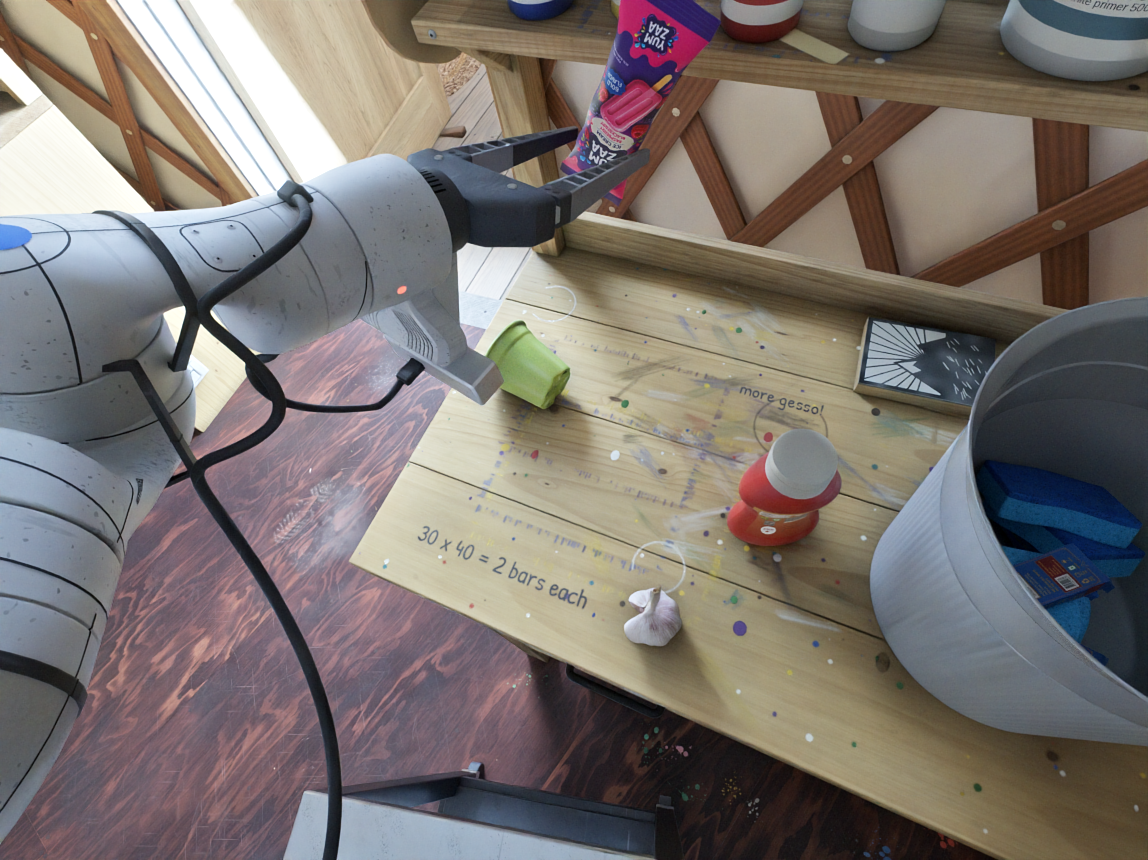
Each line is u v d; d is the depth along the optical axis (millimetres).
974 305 671
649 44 341
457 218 331
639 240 798
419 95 2324
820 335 741
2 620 145
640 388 737
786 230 1140
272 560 1676
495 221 337
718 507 651
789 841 1222
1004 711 451
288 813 1365
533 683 1432
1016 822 490
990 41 400
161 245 221
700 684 569
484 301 2035
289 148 1773
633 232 790
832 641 573
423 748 1394
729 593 606
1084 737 418
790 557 616
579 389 748
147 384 218
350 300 286
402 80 2228
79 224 214
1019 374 411
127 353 216
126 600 1675
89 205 1439
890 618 538
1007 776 505
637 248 813
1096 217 769
